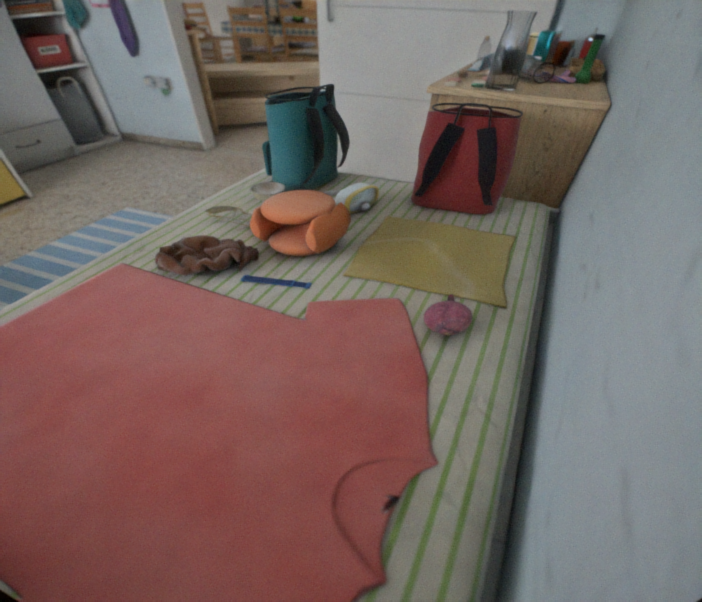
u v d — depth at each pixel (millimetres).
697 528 198
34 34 2358
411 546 400
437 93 1058
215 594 359
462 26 1617
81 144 2657
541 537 385
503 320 686
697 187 349
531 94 994
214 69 2829
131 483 441
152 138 2754
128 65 2374
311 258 831
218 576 371
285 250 805
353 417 518
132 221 1853
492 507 441
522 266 825
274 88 3309
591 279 571
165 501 426
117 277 754
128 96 2553
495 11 1541
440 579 377
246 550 390
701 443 222
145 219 1872
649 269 386
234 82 3179
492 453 487
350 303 706
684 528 207
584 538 305
